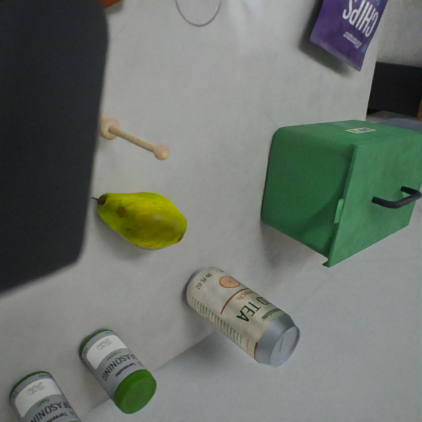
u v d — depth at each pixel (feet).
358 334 2.141
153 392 1.384
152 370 1.839
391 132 1.900
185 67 1.370
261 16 1.522
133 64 1.236
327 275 2.616
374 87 6.250
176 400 1.765
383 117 6.557
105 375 1.362
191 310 1.878
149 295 1.649
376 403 1.763
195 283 1.723
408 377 1.891
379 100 6.251
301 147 1.699
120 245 1.454
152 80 1.301
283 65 1.705
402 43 7.331
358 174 1.564
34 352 1.366
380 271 2.664
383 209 1.873
